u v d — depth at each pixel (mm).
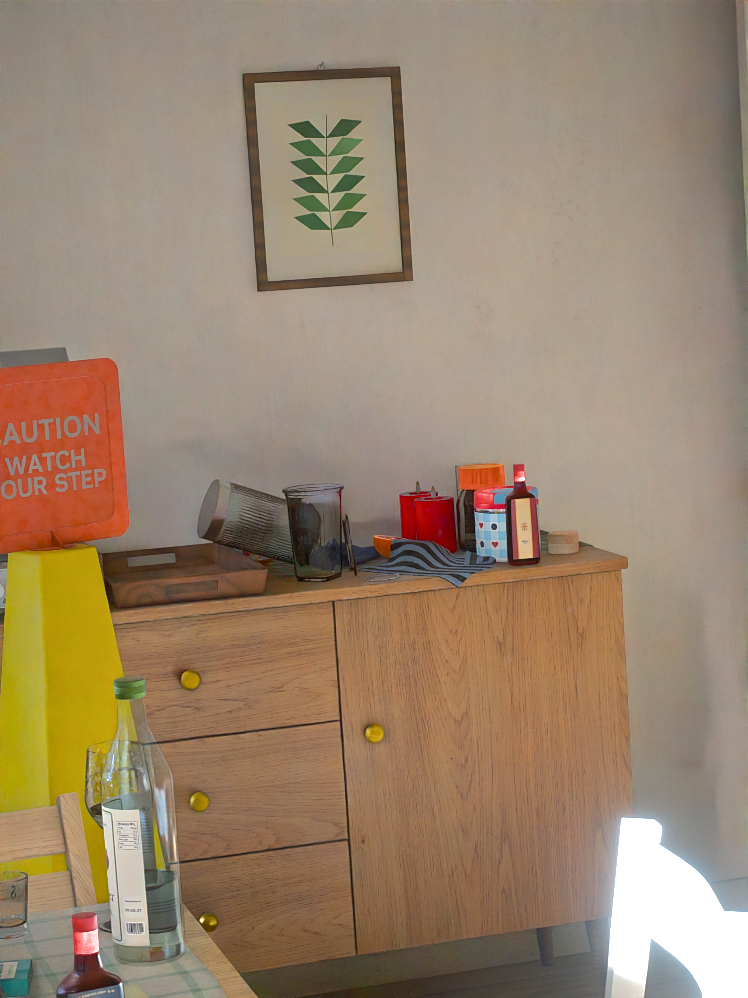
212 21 4333
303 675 4041
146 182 4326
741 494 4723
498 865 4176
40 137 4264
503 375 4557
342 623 4052
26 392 3264
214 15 4333
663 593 4694
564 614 4167
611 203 4587
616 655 4202
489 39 4486
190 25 4322
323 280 4421
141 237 4333
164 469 4385
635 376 4634
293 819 4060
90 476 3333
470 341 4531
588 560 4163
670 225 4626
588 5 4536
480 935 4178
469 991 4511
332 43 4400
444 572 4121
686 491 4688
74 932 1886
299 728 4048
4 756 3330
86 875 2730
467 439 4548
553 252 4562
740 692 4763
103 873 3277
